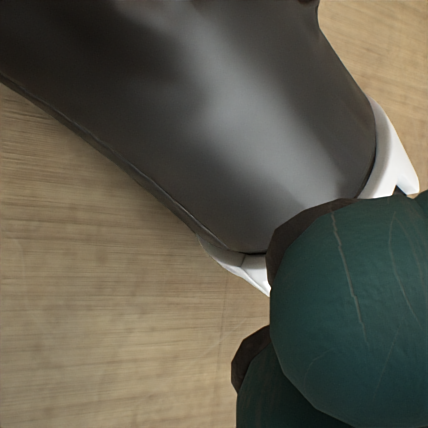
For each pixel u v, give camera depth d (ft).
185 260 0.464
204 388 0.484
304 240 0.179
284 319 0.173
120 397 0.438
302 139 0.357
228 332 0.495
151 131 0.329
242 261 0.413
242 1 0.316
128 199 0.430
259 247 0.393
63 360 0.410
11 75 0.305
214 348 0.487
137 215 0.436
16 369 0.390
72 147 0.402
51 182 0.395
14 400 0.391
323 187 0.375
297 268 0.174
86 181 0.410
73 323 0.412
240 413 0.222
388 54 0.591
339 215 0.179
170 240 0.454
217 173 0.352
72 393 0.415
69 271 0.407
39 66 0.297
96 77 0.304
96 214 0.416
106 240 0.422
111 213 0.423
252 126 0.340
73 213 0.406
